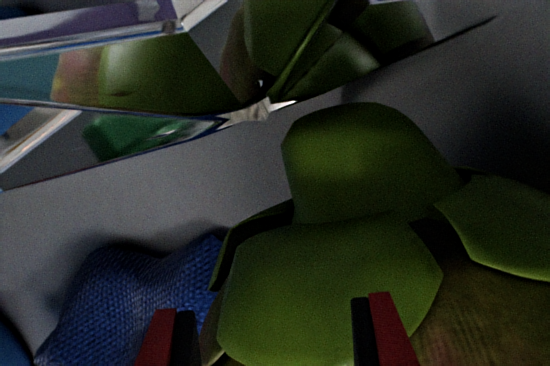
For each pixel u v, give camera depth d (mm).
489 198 228
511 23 257
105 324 356
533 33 254
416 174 229
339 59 227
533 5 252
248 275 222
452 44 269
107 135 237
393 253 212
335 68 228
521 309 210
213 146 331
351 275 211
